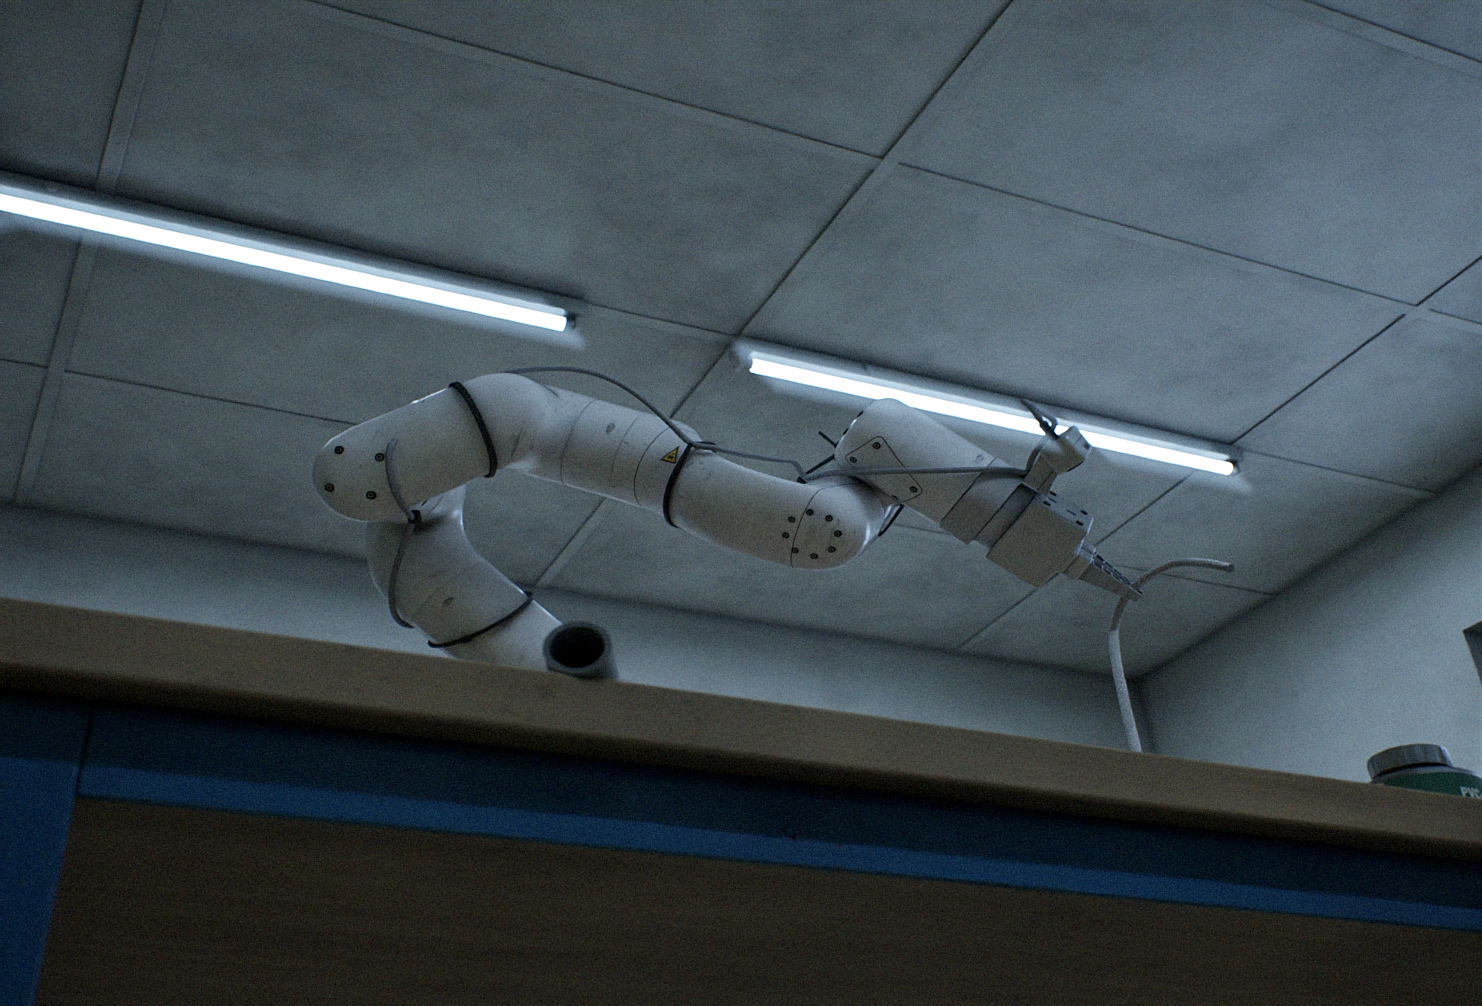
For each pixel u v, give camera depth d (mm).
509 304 3290
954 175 3090
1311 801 781
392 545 1424
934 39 2798
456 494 1429
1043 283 3382
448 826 616
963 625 4707
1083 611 4668
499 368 3541
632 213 3137
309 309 3337
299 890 779
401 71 2800
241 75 2790
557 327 3310
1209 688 4789
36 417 3603
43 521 3922
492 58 2780
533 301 3288
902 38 2792
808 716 690
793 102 2908
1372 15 2800
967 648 4826
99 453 3743
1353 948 958
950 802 717
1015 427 3708
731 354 3489
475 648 1371
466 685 633
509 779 638
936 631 4731
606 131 2947
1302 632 4505
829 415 3757
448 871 766
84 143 2908
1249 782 771
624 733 649
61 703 584
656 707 662
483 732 632
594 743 646
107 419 3631
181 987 908
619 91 2859
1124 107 2959
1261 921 901
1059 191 3143
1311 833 780
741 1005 1000
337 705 607
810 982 963
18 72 2760
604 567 4313
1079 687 4975
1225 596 4632
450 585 1381
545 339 3461
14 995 524
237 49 2741
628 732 650
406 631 4151
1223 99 2954
